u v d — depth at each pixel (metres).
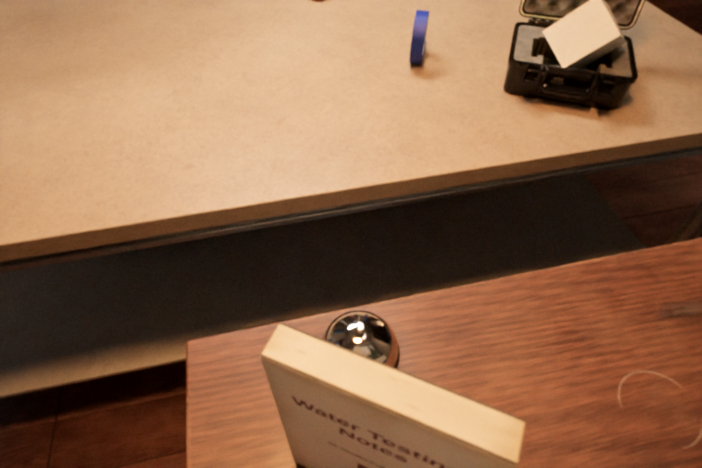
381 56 0.957
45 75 0.914
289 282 1.184
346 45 0.989
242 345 0.488
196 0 1.147
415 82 0.889
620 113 0.818
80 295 1.161
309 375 0.242
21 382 1.011
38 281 1.190
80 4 1.135
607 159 0.778
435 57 0.953
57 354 1.054
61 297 1.157
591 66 0.885
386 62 0.940
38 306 1.140
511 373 0.466
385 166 0.726
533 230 1.297
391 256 1.238
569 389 0.455
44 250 0.649
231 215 0.679
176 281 1.188
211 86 0.884
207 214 0.667
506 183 0.782
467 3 1.126
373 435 0.266
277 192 0.688
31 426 1.171
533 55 0.896
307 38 1.011
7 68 0.933
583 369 0.469
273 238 1.282
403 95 0.860
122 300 1.150
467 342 0.489
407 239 1.277
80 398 1.217
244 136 0.779
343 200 0.709
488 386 0.457
